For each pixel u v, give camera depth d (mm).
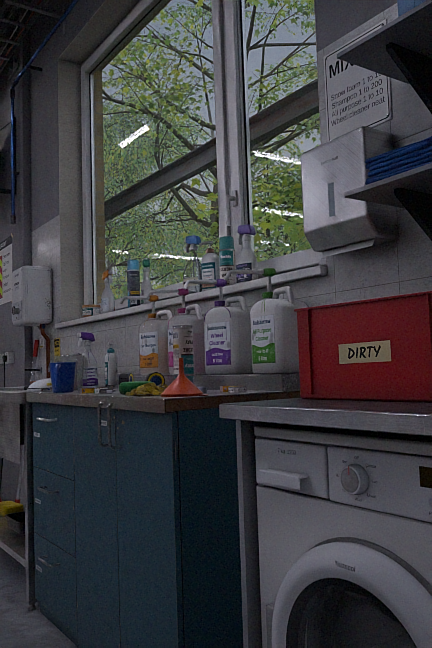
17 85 4629
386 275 1781
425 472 952
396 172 1452
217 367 2189
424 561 956
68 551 2219
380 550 1038
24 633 2319
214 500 1678
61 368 2365
